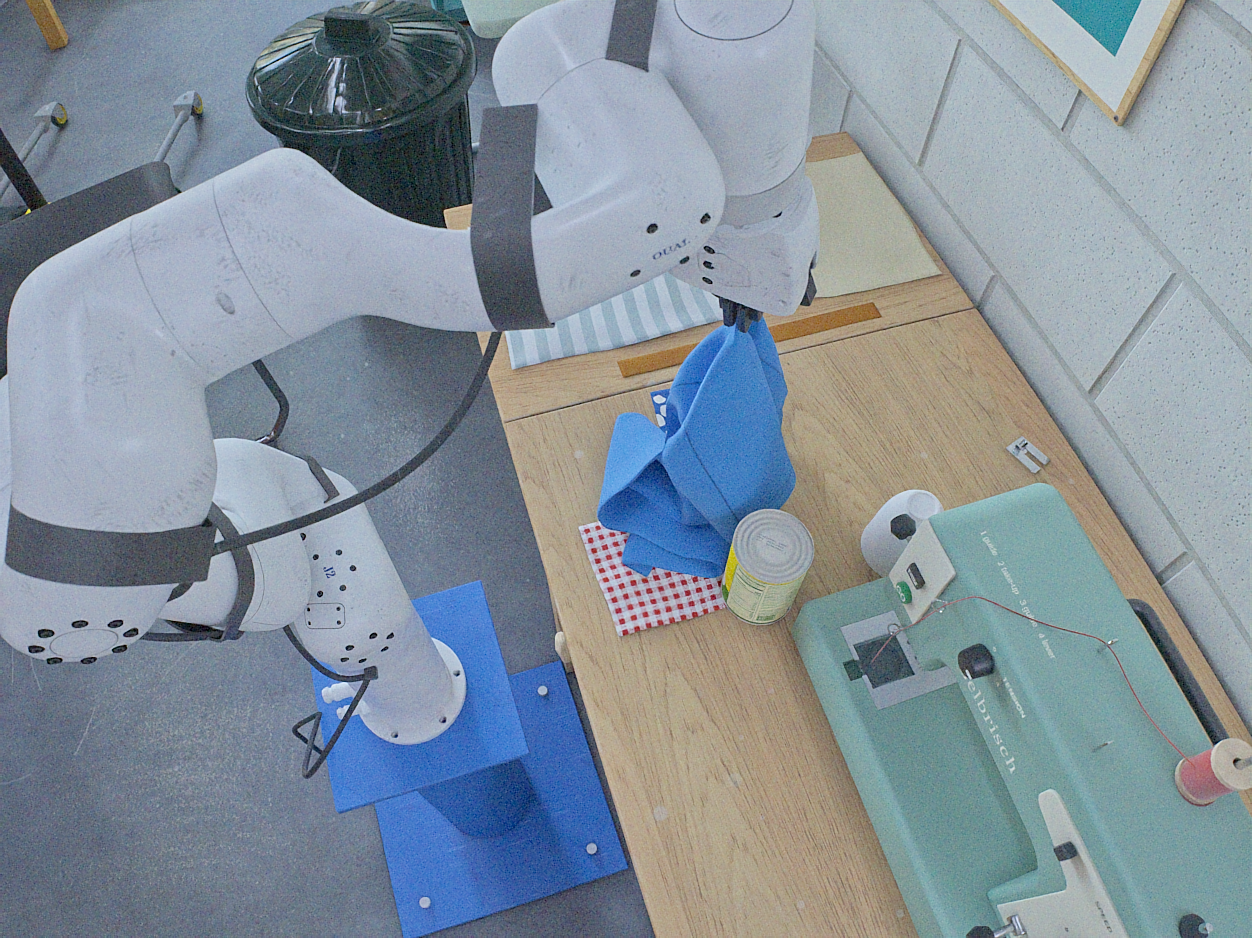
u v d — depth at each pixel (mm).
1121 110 742
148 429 323
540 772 1484
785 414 969
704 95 379
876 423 962
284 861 1411
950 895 632
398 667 768
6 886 1369
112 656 1606
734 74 362
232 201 346
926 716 708
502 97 394
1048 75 831
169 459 331
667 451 729
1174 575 847
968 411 971
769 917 696
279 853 1418
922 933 663
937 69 1009
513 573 1702
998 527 570
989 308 1046
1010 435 953
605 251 352
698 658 819
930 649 627
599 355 1016
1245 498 729
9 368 338
